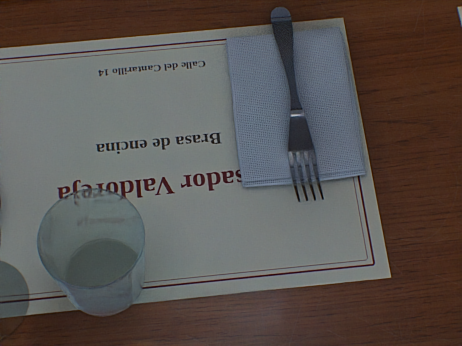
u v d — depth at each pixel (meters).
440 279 0.831
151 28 0.936
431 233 0.848
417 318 0.816
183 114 0.896
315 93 0.897
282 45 0.914
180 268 0.833
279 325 0.814
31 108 0.898
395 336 0.810
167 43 0.928
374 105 0.901
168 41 0.929
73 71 0.915
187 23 0.939
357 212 0.855
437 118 0.896
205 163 0.875
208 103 0.901
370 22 0.939
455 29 0.936
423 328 0.813
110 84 0.909
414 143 0.885
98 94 0.904
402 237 0.847
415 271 0.834
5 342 0.807
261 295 0.824
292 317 0.816
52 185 0.866
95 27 0.936
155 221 0.851
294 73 0.897
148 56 0.922
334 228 0.849
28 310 0.817
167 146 0.882
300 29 0.935
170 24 0.938
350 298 0.824
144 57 0.921
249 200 0.860
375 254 0.839
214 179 0.868
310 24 0.937
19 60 0.919
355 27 0.937
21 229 0.848
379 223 0.851
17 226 0.849
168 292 0.824
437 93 0.907
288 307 0.820
